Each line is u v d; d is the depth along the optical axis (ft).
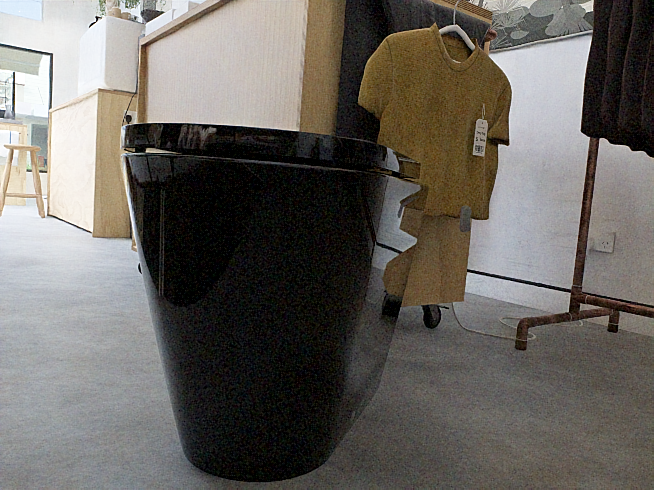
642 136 4.649
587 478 2.677
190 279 2.081
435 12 4.320
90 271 7.391
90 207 11.979
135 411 3.058
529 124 7.238
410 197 2.897
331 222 2.064
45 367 3.640
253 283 2.044
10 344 4.063
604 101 4.533
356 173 2.066
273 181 1.919
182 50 6.141
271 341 2.146
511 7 7.407
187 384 2.300
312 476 2.502
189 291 2.104
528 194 7.246
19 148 14.695
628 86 4.447
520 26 7.282
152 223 2.097
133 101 11.657
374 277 2.512
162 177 1.983
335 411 2.521
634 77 4.487
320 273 2.118
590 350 5.164
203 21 5.670
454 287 5.322
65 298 5.688
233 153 2.021
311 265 2.084
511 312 6.729
